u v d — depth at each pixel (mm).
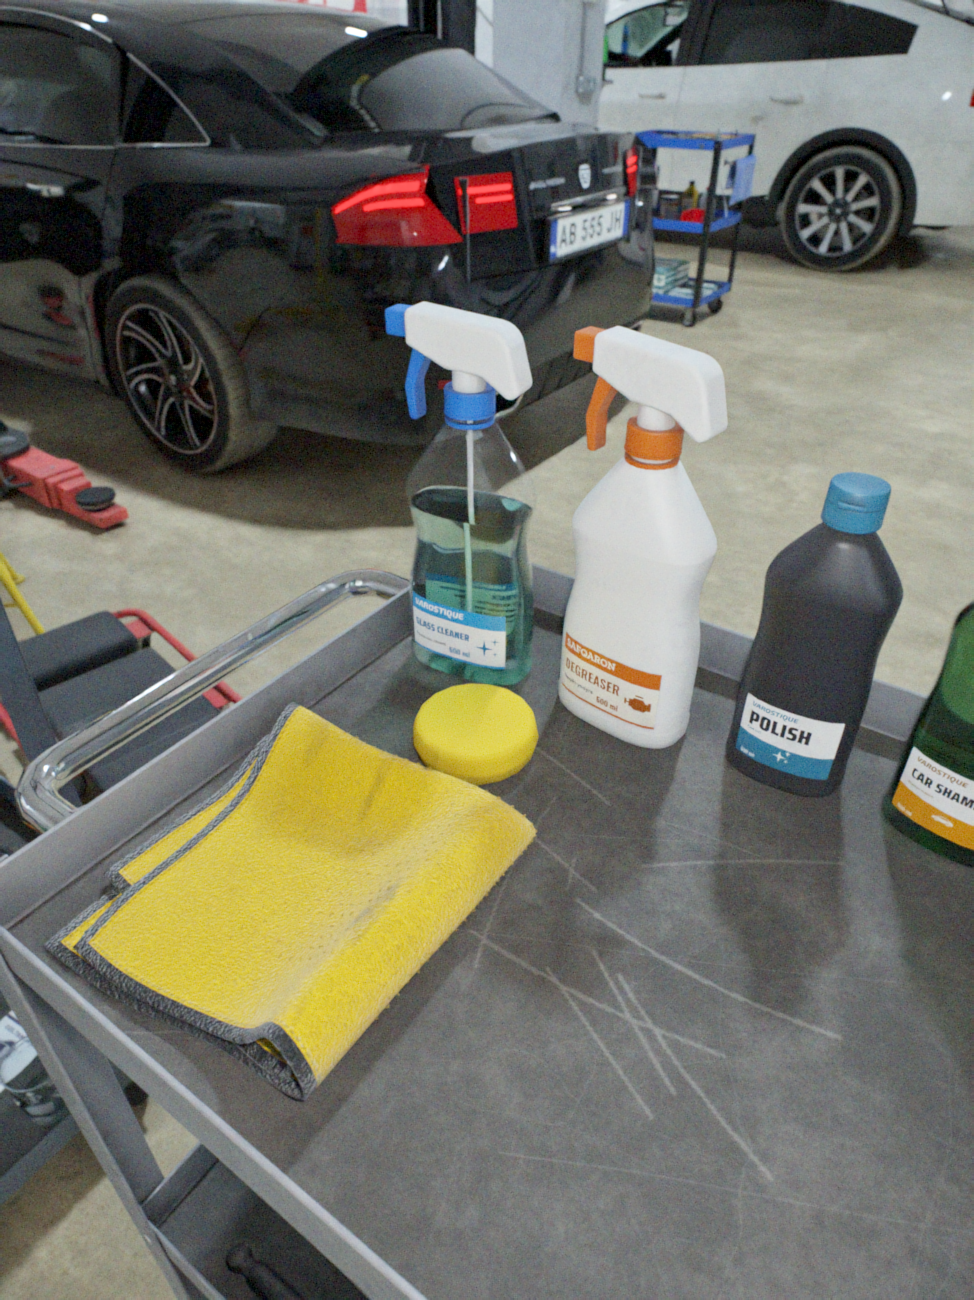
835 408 3669
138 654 1975
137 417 3132
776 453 3266
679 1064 401
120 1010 424
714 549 506
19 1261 1099
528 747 555
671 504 489
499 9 4702
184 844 495
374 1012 394
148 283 2740
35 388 3896
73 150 2727
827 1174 362
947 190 5297
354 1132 376
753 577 2507
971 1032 414
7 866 453
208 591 2446
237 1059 401
